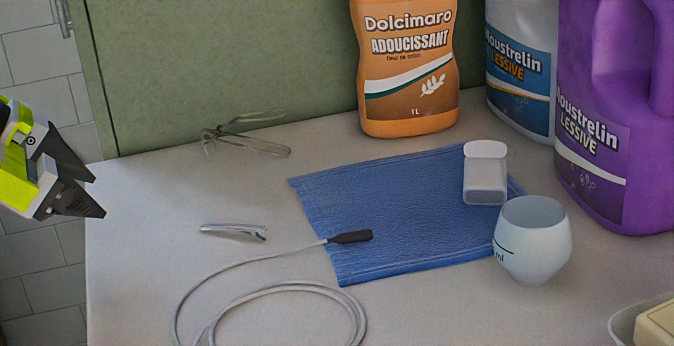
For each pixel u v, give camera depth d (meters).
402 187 0.799
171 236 0.760
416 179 0.810
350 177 0.824
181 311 0.658
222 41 0.896
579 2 0.664
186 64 0.896
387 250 0.706
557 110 0.755
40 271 1.635
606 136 0.666
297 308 0.650
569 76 0.709
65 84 1.475
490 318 0.618
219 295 0.673
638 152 0.647
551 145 0.846
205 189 0.833
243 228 0.740
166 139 0.930
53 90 1.474
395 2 0.817
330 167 0.851
